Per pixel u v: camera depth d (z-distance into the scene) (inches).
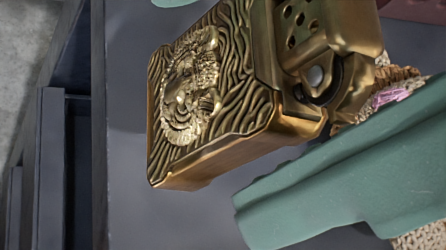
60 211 16.38
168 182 5.18
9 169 25.17
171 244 9.00
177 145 5.03
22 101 49.42
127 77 10.01
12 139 47.62
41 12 54.00
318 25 3.96
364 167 2.71
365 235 10.54
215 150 4.54
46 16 54.03
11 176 25.08
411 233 8.86
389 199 2.63
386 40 13.15
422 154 2.40
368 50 3.65
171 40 10.74
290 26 4.04
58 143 17.24
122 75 9.99
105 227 8.85
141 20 10.66
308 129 4.11
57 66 17.27
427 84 2.43
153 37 10.60
